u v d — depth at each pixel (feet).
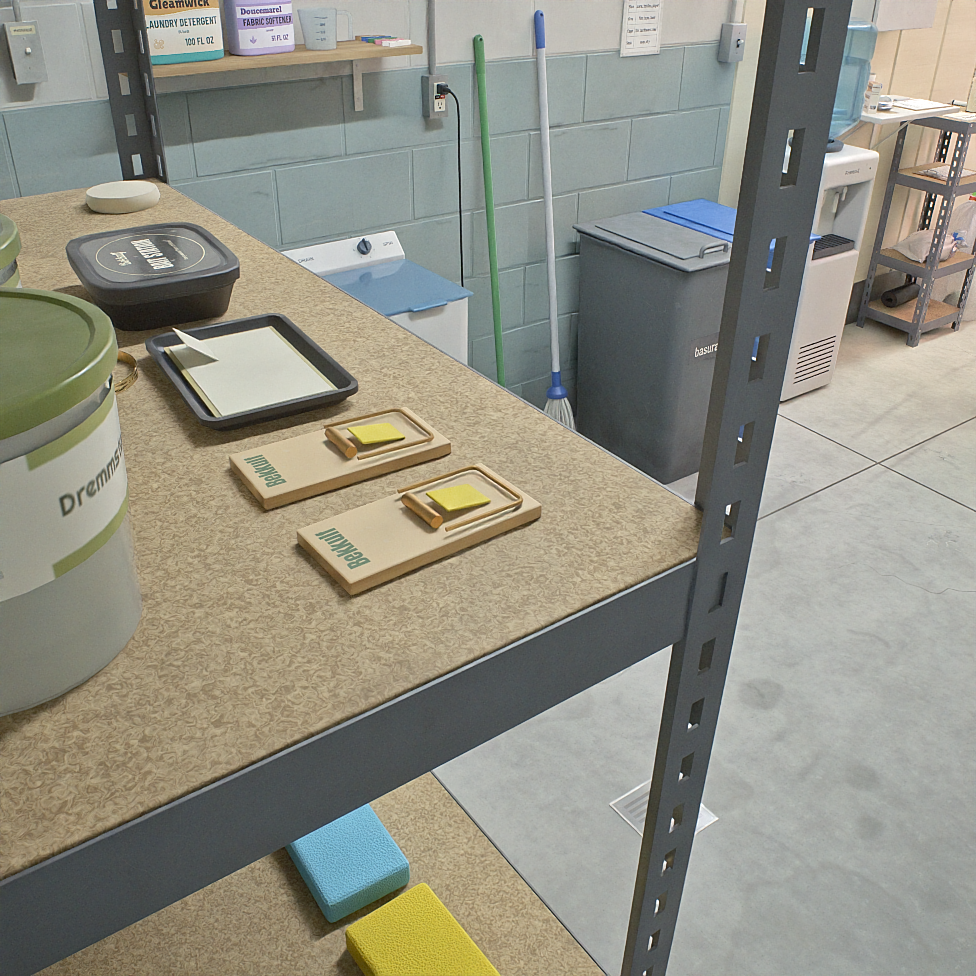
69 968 2.187
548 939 2.274
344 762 1.107
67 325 1.084
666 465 9.946
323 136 8.012
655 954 1.921
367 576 1.277
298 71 7.641
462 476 1.495
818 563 8.941
